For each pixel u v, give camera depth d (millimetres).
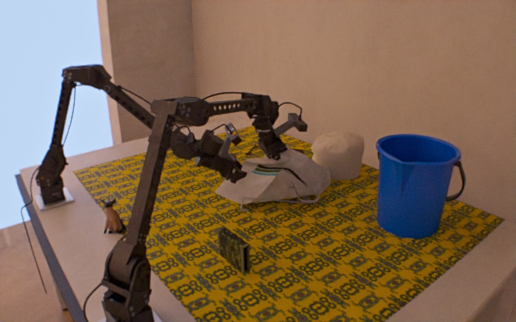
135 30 2916
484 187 1666
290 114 1465
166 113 900
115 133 3198
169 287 1064
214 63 3086
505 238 1239
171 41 3130
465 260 1143
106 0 2705
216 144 1356
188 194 1574
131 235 873
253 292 1048
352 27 2006
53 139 1407
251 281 1090
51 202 1484
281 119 2639
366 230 1318
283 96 2565
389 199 1259
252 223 1372
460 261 1140
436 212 1234
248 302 1012
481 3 1462
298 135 2550
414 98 1840
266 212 1440
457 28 1576
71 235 1297
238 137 1337
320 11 2140
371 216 1401
